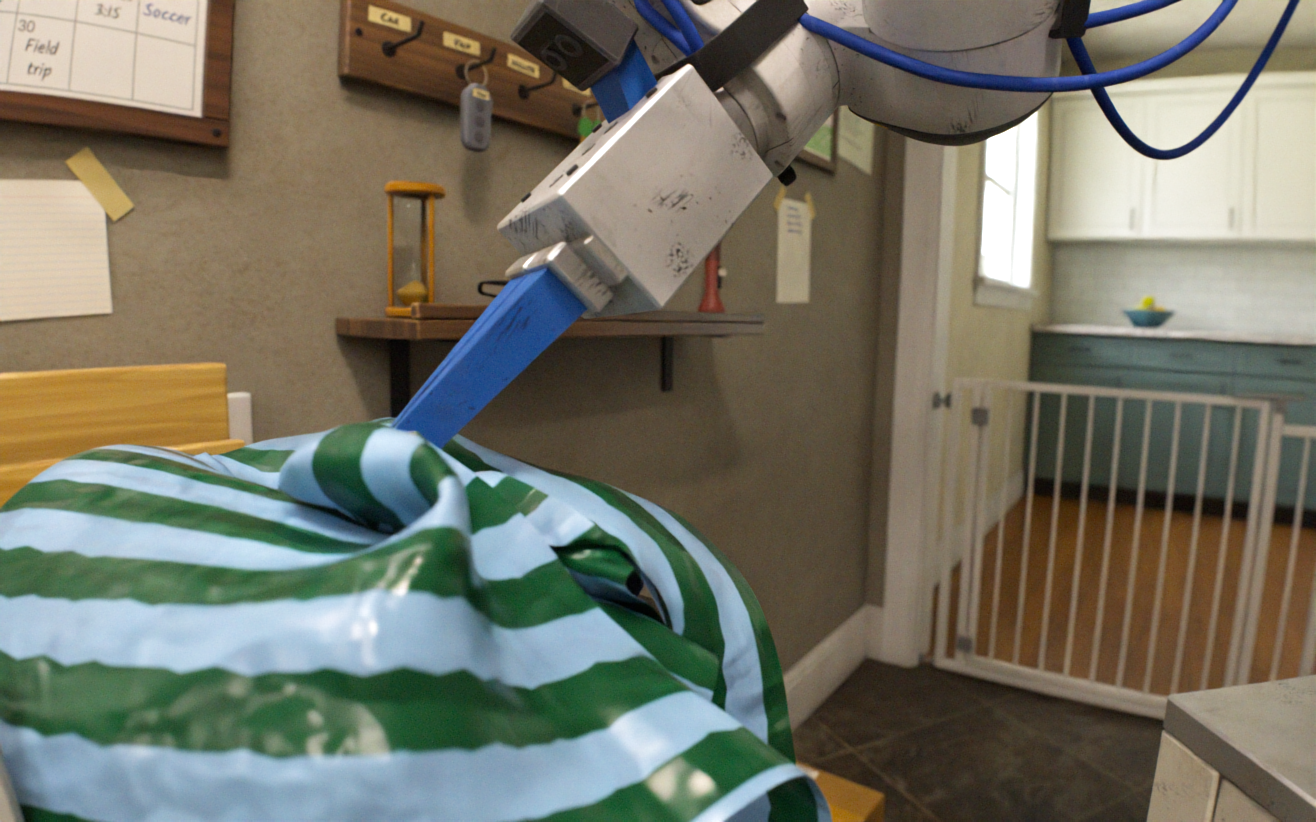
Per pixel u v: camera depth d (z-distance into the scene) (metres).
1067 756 1.527
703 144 0.318
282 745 0.166
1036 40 0.326
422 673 0.184
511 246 0.868
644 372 1.102
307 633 0.178
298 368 0.660
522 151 0.869
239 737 0.165
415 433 0.287
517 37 0.325
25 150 0.454
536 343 0.302
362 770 0.169
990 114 0.350
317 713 0.170
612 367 1.040
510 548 0.269
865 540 1.969
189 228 0.567
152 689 0.166
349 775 0.168
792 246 1.475
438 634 0.192
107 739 0.159
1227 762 0.260
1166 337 3.548
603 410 1.030
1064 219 3.986
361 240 0.704
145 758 0.159
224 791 0.160
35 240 0.467
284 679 0.172
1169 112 3.667
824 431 1.684
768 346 1.426
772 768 0.233
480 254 0.830
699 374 1.229
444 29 0.740
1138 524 1.669
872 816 1.133
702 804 0.215
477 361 0.293
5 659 0.169
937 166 1.808
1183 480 3.546
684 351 1.186
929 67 0.330
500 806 0.186
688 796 0.216
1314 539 3.139
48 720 0.160
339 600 0.185
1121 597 2.465
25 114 0.439
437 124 0.766
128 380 0.492
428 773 0.176
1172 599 2.442
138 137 0.519
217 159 0.580
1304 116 3.348
